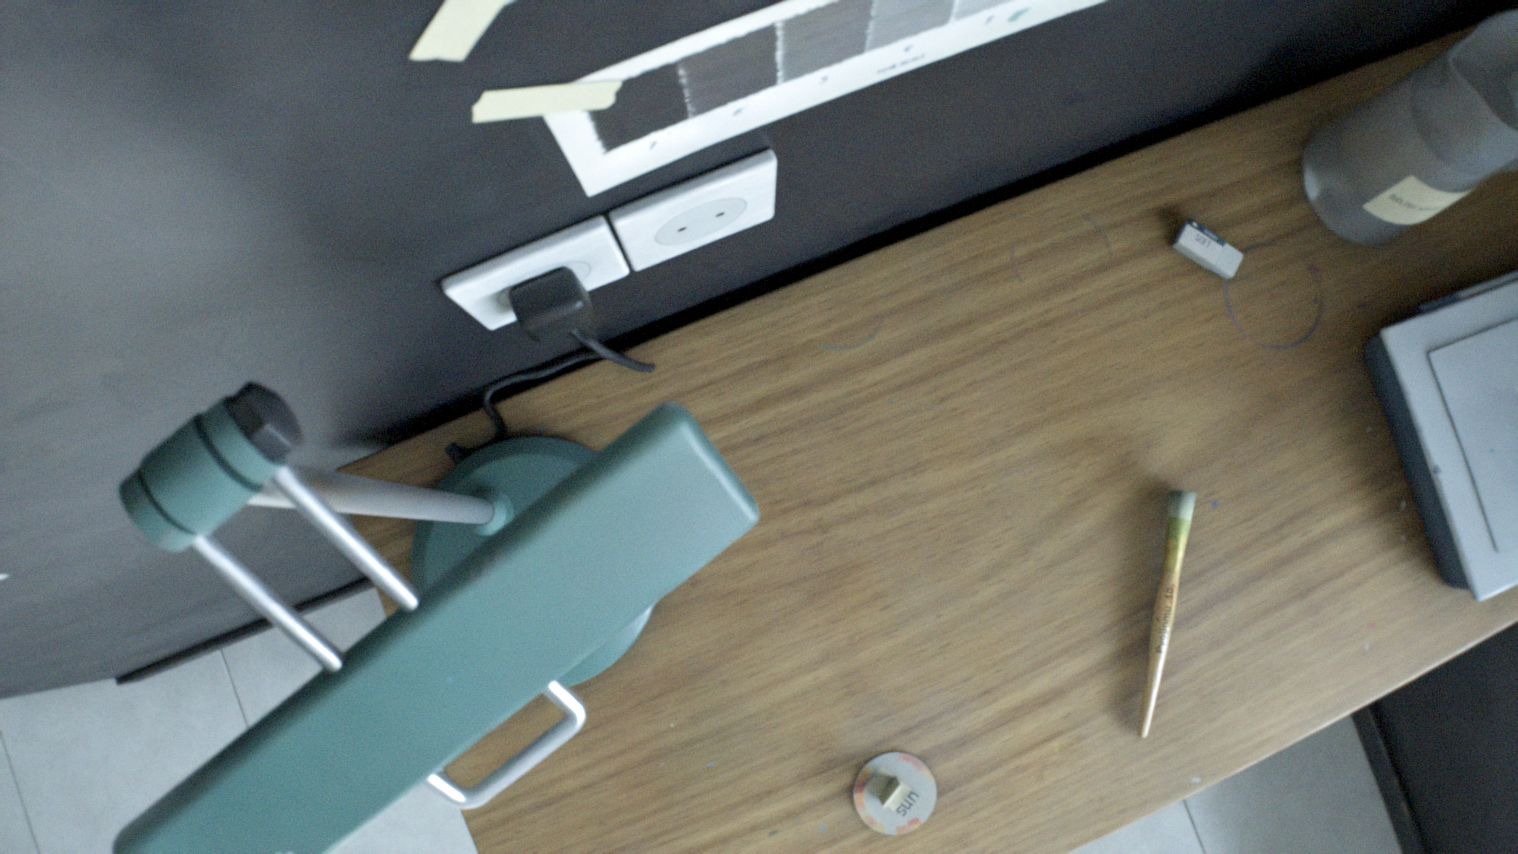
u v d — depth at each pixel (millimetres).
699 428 354
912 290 703
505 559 339
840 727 663
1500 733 1150
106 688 1491
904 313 701
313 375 520
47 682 1188
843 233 680
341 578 1359
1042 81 532
